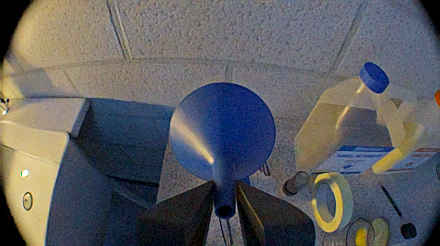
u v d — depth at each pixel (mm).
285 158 448
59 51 327
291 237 63
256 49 341
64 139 433
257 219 75
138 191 1207
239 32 313
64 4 234
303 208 388
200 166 179
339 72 362
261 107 206
